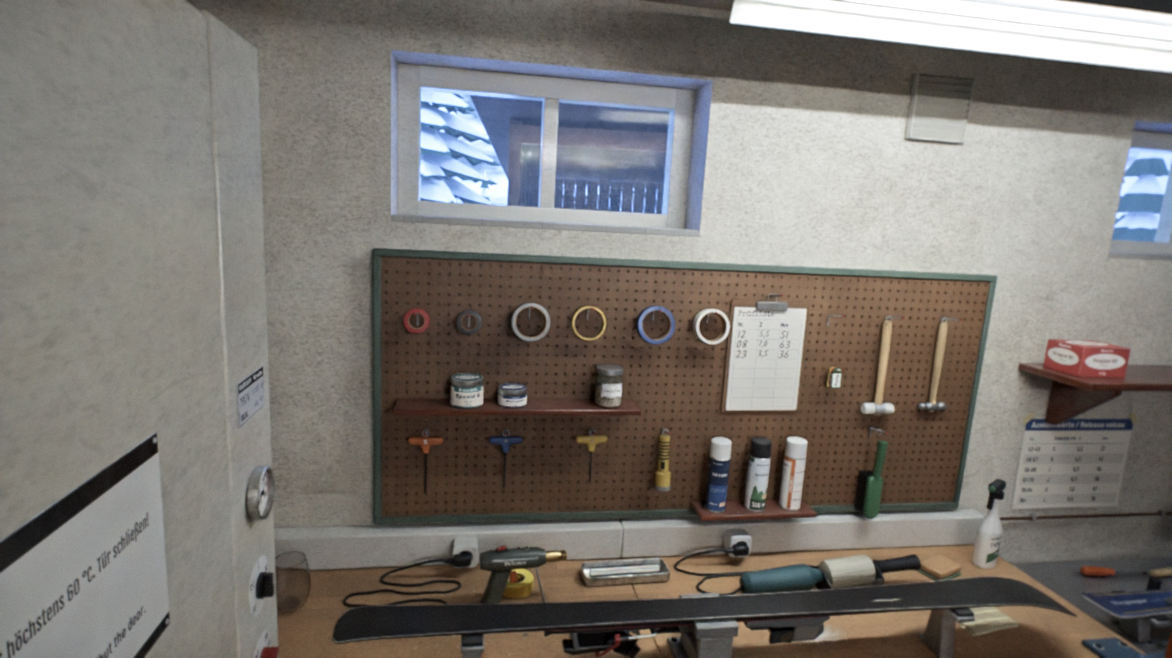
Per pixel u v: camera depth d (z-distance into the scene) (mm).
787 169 1701
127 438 545
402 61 1602
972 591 1441
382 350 1586
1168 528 2152
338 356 1600
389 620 1224
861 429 1852
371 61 1488
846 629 1511
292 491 1644
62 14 447
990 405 1944
